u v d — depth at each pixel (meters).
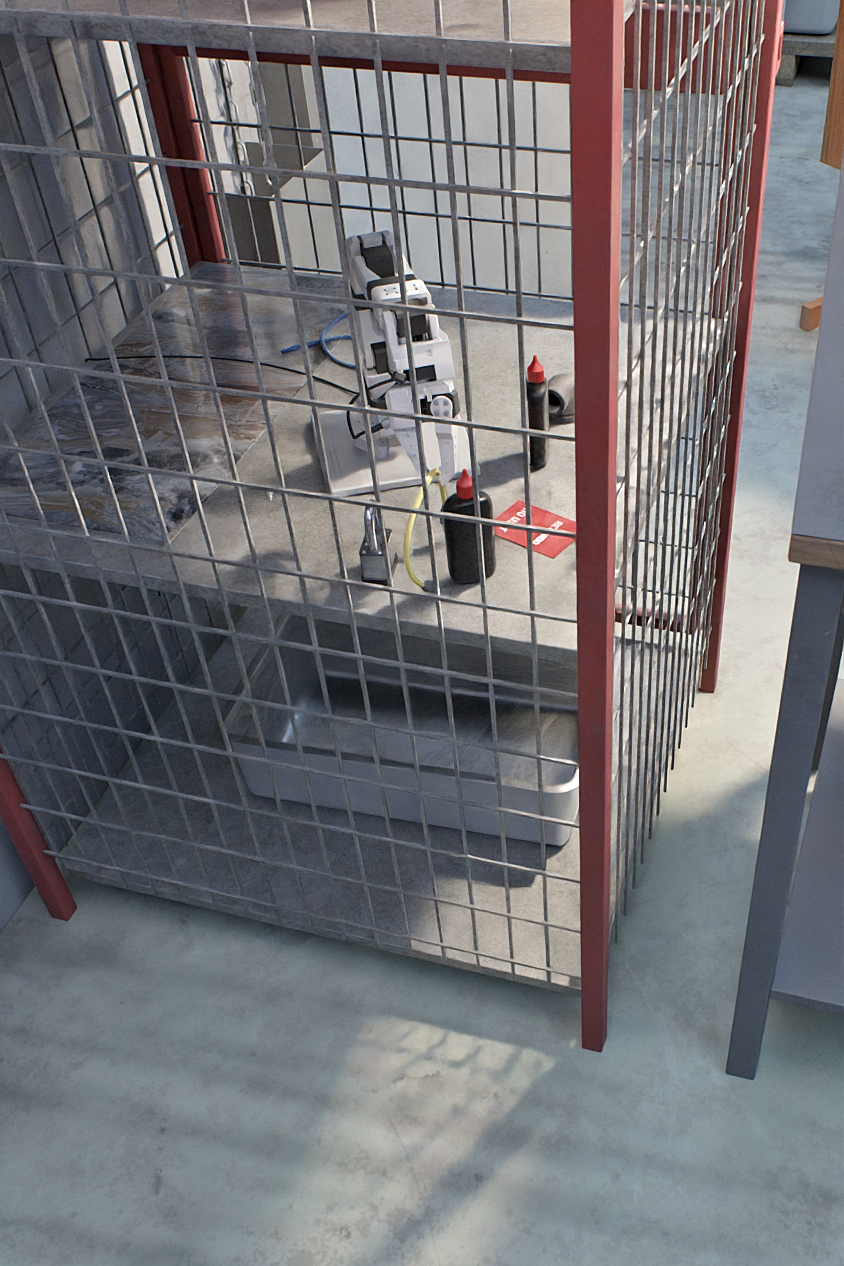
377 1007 1.814
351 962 1.870
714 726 2.194
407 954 1.773
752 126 1.518
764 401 2.939
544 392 1.433
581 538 1.132
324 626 2.096
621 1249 1.559
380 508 1.193
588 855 1.449
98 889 1.981
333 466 1.498
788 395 2.955
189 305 1.819
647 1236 1.569
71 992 1.848
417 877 1.849
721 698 2.243
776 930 1.469
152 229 1.952
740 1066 1.697
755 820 2.041
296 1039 1.781
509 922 1.622
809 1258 1.544
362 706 2.107
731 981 1.827
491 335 1.734
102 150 1.019
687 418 1.484
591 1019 1.695
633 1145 1.654
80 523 1.333
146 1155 1.665
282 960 1.876
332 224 2.200
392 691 2.130
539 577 1.355
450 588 1.346
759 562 2.514
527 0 0.941
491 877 1.845
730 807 2.062
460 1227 1.584
